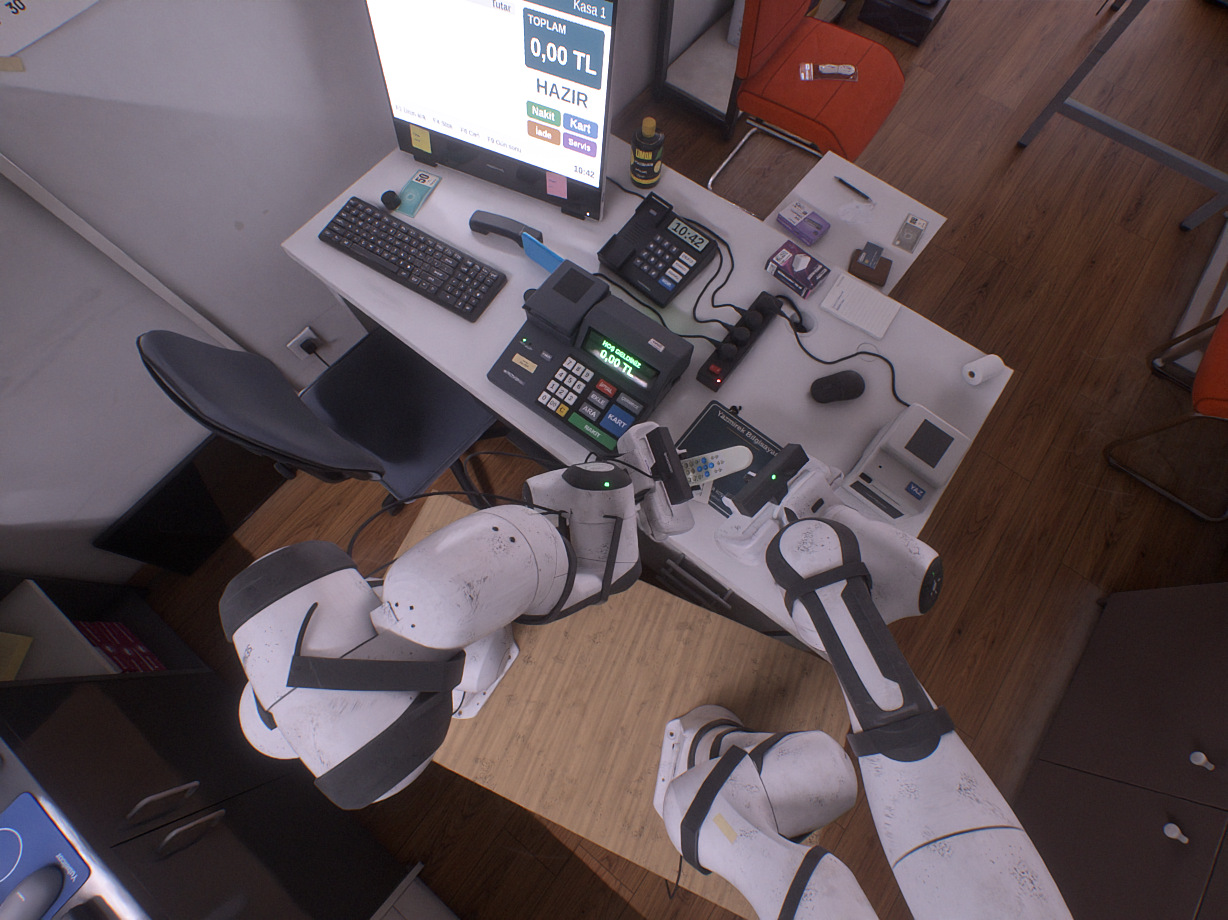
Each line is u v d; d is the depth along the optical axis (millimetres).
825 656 960
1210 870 985
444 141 1230
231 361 1103
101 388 1232
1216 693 1177
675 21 2211
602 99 1016
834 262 1579
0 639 1239
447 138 1222
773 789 651
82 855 852
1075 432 1891
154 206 1104
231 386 1008
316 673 387
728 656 1062
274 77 1142
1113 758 1291
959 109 2402
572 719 1023
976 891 380
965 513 1791
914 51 2524
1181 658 1302
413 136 1249
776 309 1107
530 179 1220
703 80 2304
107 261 1093
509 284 1192
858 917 514
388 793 402
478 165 1245
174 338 968
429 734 411
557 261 1136
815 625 530
